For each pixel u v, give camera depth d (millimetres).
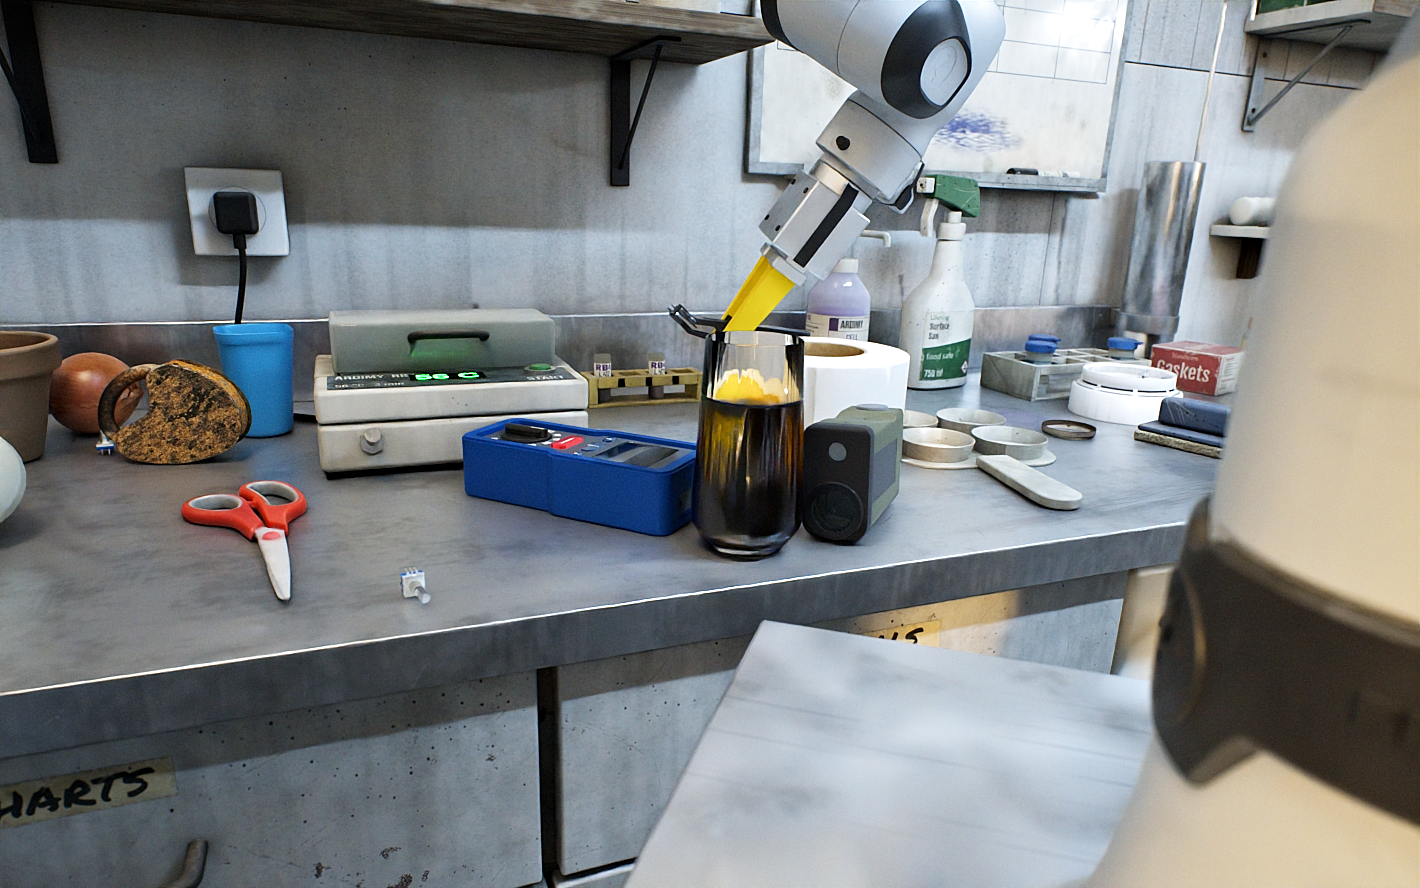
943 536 648
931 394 1127
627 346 1097
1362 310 156
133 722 436
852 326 1085
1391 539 154
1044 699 388
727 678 584
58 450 770
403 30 884
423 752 514
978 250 1274
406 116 944
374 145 940
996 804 319
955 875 285
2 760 430
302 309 957
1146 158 1348
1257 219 1394
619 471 624
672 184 1076
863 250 1202
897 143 785
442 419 740
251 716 457
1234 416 195
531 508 673
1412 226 147
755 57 1057
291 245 936
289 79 894
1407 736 151
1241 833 183
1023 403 1094
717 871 283
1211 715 187
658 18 824
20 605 494
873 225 1197
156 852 471
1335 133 171
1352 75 1463
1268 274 183
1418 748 151
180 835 473
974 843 299
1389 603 155
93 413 792
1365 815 162
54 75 822
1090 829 308
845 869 285
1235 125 1398
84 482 693
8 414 705
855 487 612
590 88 1008
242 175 873
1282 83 1411
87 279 876
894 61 688
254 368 803
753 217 1128
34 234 850
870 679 399
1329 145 171
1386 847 160
